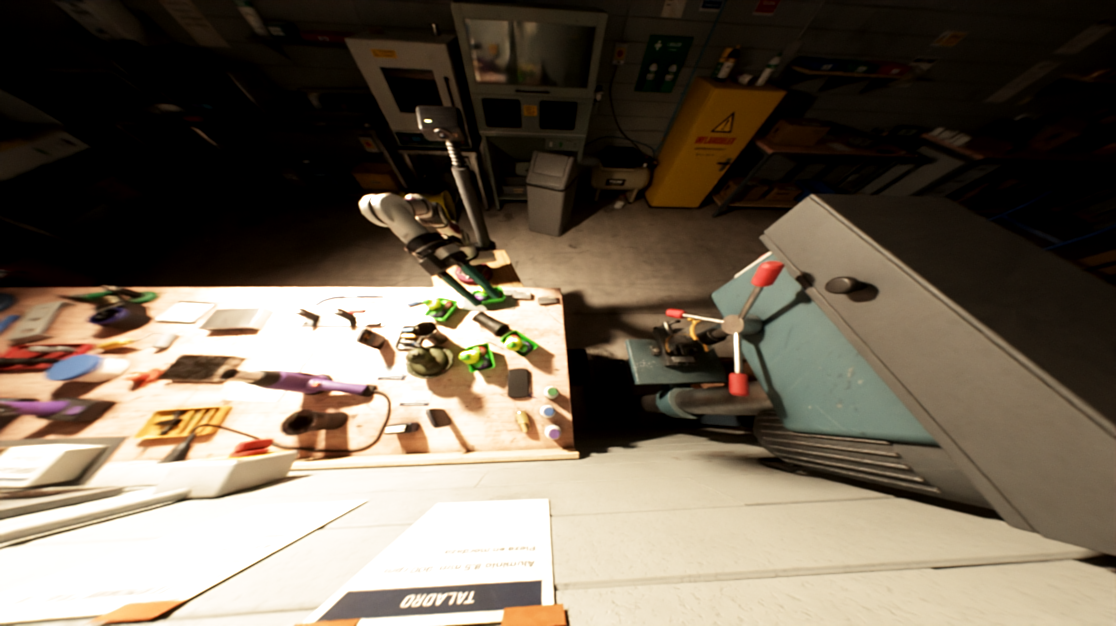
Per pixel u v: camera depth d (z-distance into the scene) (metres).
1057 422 0.165
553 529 0.243
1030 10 1.738
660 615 0.140
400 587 0.166
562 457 0.574
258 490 0.403
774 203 2.804
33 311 0.788
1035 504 0.173
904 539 0.209
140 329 0.800
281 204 2.652
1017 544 0.197
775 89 1.861
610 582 0.169
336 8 1.647
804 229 0.321
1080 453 0.158
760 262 0.410
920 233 0.267
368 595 0.159
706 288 2.181
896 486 0.284
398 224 0.384
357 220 2.543
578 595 0.157
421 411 0.689
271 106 1.890
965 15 1.753
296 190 2.461
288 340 0.800
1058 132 2.246
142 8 1.625
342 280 2.049
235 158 2.544
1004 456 0.184
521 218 2.694
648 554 0.198
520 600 0.152
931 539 0.208
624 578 0.170
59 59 1.842
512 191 2.622
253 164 2.644
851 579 0.164
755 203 2.785
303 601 0.159
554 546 0.213
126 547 0.233
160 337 0.756
